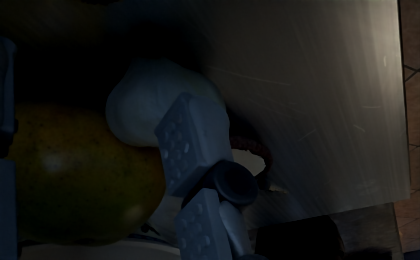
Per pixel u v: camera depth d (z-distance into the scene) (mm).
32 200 188
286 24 193
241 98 238
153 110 180
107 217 208
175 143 118
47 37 179
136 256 363
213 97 193
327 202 407
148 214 230
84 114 197
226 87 227
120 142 203
